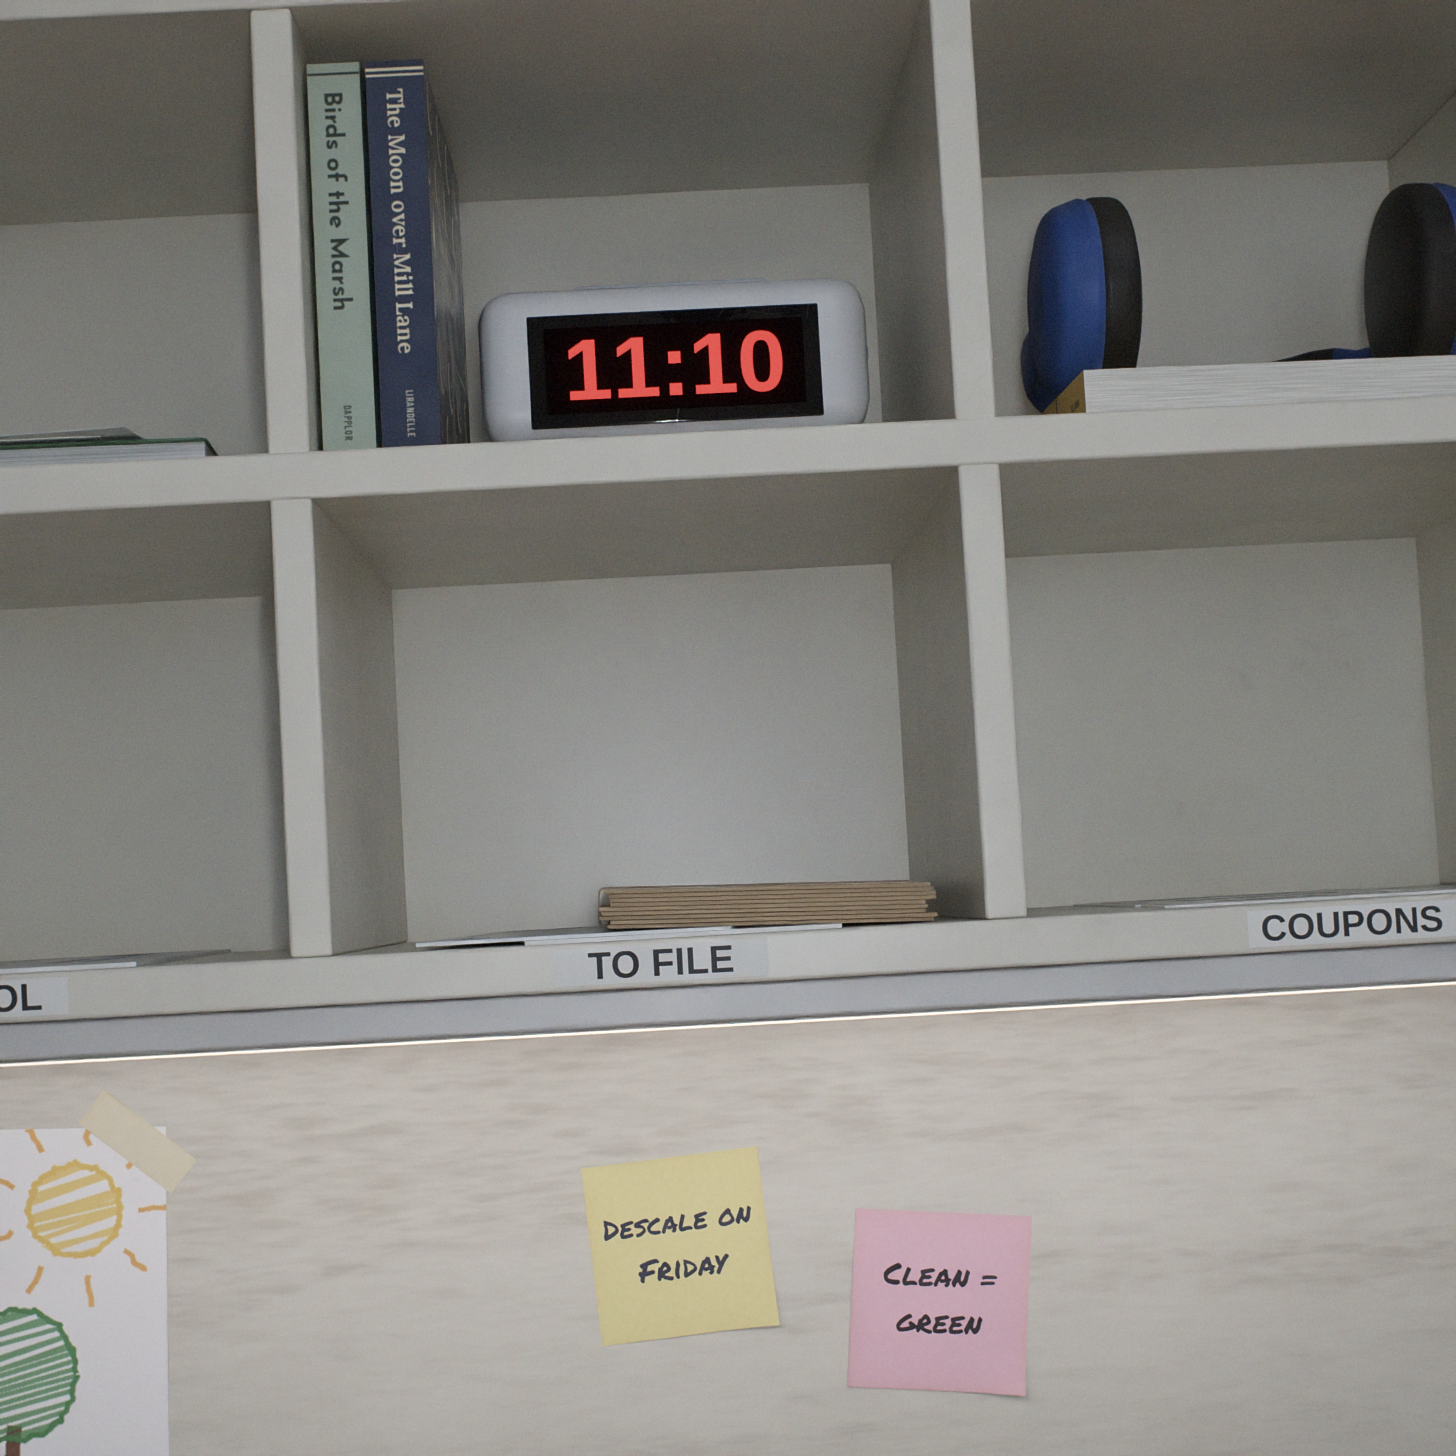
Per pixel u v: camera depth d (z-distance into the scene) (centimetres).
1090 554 112.8
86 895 110.7
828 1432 111.3
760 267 113.2
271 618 111.7
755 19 91.3
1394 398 87.4
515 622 112.0
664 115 102.0
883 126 105.1
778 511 95.1
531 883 111.3
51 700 111.2
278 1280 111.1
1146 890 112.0
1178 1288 112.1
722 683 112.0
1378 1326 112.2
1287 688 112.7
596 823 111.5
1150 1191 112.3
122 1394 110.6
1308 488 96.6
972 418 87.0
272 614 111.7
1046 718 112.3
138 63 92.2
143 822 111.0
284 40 87.2
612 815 111.6
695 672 112.0
